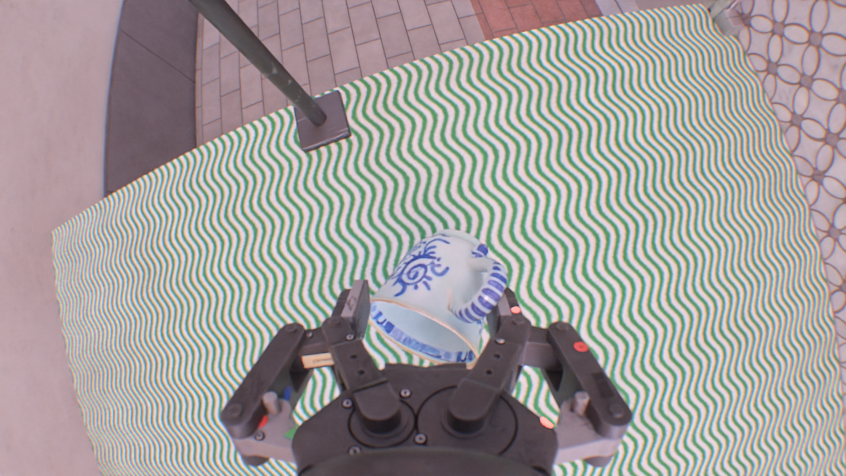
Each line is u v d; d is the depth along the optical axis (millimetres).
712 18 364
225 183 407
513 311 164
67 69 668
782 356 309
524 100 380
